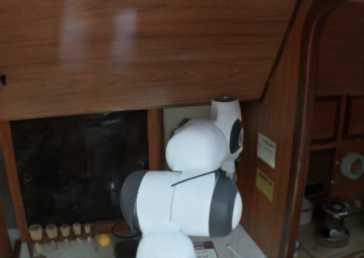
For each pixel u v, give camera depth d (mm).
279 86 1079
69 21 820
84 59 913
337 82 1232
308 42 900
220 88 1116
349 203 1641
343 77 1219
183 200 614
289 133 1049
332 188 1659
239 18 934
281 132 1092
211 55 1008
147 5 842
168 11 869
